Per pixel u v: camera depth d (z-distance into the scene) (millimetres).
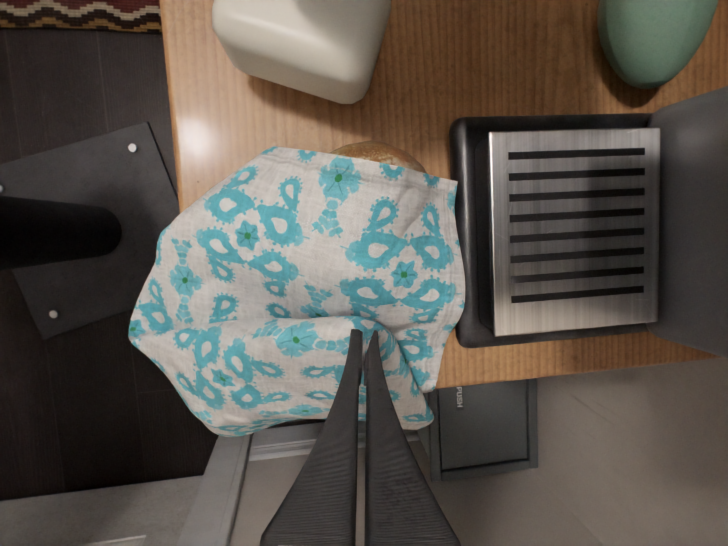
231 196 240
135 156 1078
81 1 1034
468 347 281
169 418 1160
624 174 255
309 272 228
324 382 233
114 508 1050
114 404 1137
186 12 257
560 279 255
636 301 263
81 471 1141
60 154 1054
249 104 266
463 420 839
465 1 279
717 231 231
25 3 1018
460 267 244
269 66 214
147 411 1151
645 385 621
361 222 217
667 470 592
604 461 719
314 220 220
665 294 267
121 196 1082
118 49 1064
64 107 1058
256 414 273
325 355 208
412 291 234
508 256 249
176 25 257
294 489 129
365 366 172
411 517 125
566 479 832
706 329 241
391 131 280
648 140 255
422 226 234
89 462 1141
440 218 244
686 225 249
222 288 265
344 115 275
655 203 259
